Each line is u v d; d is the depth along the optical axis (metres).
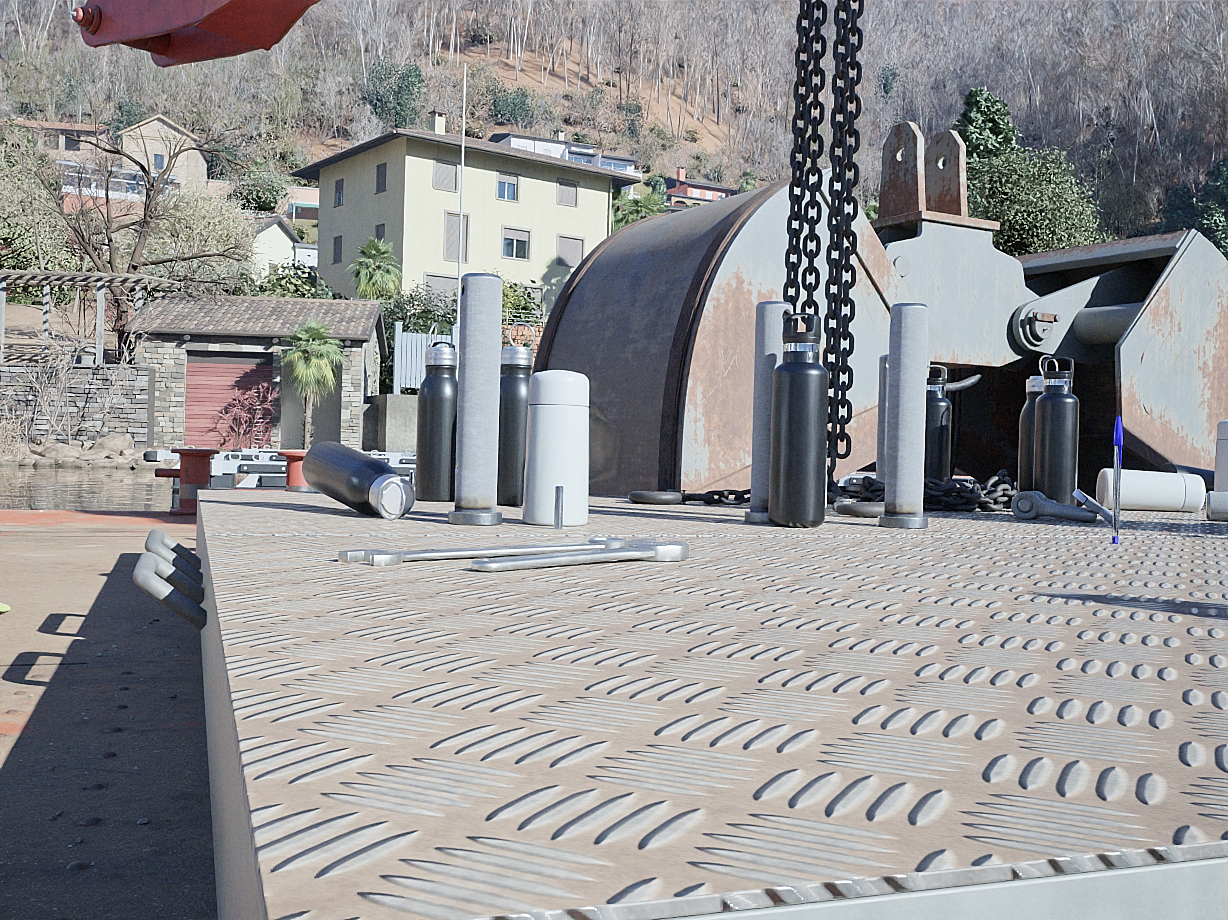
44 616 1.488
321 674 0.505
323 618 0.662
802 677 0.529
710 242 2.682
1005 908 0.295
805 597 0.817
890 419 1.616
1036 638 0.661
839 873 0.284
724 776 0.365
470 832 0.306
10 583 1.799
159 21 3.263
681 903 0.267
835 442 2.154
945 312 3.229
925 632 0.672
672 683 0.507
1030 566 1.095
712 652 0.587
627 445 2.736
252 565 0.922
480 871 0.279
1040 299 3.357
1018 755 0.401
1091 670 0.566
